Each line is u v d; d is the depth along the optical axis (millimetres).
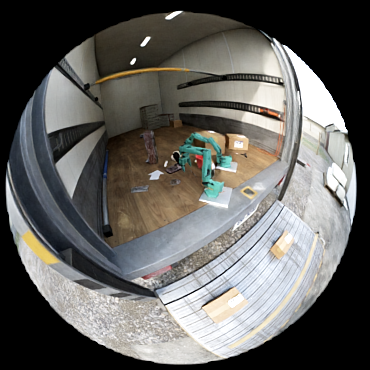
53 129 208
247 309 426
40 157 132
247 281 644
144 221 626
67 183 330
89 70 539
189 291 673
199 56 1157
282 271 579
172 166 1022
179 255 503
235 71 940
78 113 511
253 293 534
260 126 1169
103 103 2298
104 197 752
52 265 93
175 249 491
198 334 320
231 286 649
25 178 61
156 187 850
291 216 1013
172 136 1886
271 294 449
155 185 870
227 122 1629
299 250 646
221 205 657
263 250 825
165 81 2446
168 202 726
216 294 620
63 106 252
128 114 2912
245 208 631
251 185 773
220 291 635
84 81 497
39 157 129
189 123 2499
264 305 389
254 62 593
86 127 715
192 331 355
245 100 1146
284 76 401
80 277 154
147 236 551
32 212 90
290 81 396
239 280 673
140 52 1139
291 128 787
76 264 169
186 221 608
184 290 683
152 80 2590
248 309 423
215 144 910
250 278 657
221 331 307
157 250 490
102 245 388
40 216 113
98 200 708
